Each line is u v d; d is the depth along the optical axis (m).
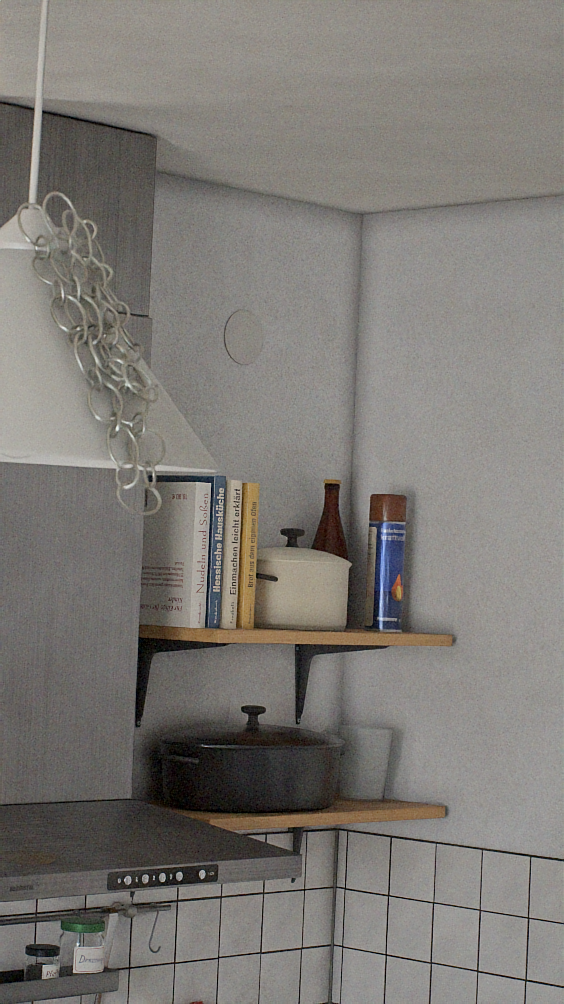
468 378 4.203
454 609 4.197
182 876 3.385
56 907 3.879
